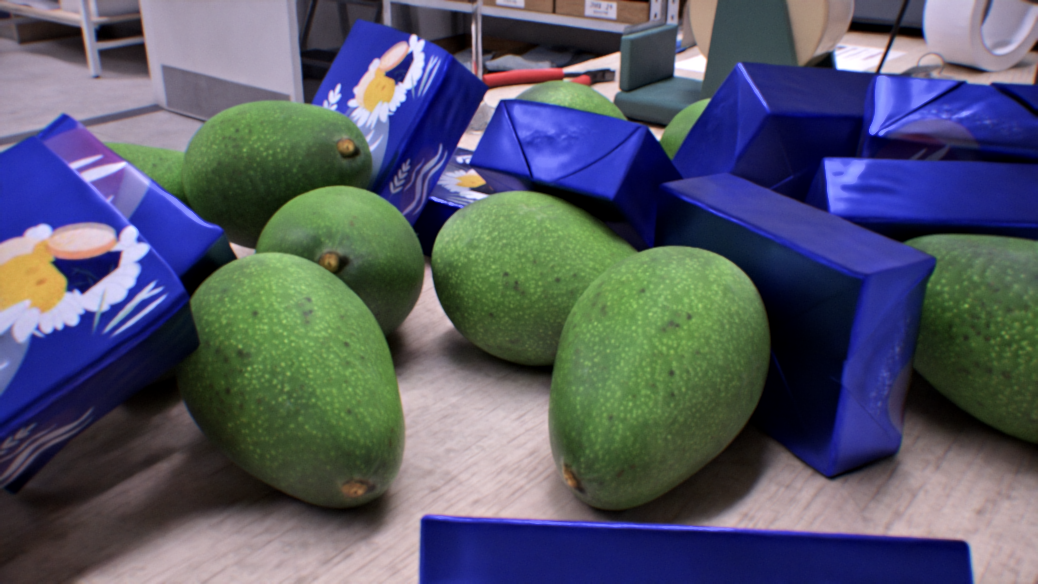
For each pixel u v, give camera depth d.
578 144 0.409
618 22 3.344
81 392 0.290
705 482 0.348
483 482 0.346
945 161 0.409
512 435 0.373
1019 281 0.348
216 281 0.338
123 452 0.362
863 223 0.393
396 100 0.493
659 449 0.310
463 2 3.701
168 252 0.345
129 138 3.971
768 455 0.363
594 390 0.314
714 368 0.317
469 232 0.399
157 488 0.342
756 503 0.337
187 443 0.367
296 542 0.317
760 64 0.457
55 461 0.357
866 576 0.197
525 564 0.200
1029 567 0.310
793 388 0.356
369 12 4.591
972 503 0.339
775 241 0.349
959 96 0.422
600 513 0.331
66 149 0.356
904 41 1.078
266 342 0.317
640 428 0.307
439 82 0.482
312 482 0.314
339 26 4.733
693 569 0.199
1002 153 0.408
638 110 0.764
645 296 0.326
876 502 0.338
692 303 0.324
